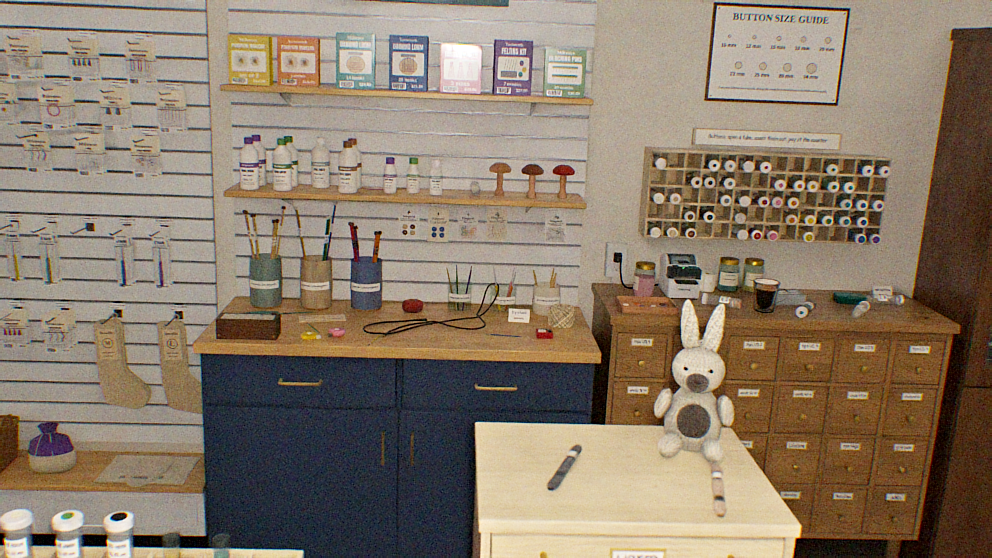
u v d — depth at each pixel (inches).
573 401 110.32
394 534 113.80
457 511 113.36
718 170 119.65
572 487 47.89
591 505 46.06
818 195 121.06
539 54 118.36
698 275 119.22
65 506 121.23
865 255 127.65
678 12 118.46
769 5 118.24
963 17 120.06
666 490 47.99
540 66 118.74
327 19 116.23
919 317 115.80
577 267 125.90
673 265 119.78
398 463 112.20
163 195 121.47
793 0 118.66
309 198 113.51
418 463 111.54
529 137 121.48
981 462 118.94
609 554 45.15
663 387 114.58
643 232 121.81
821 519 120.18
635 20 118.50
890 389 115.94
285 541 113.45
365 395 109.07
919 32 120.31
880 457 118.27
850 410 116.45
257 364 107.57
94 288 123.71
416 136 120.35
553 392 109.93
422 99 119.19
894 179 125.11
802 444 117.28
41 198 120.42
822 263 127.69
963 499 120.18
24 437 128.62
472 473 112.16
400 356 107.33
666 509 45.97
